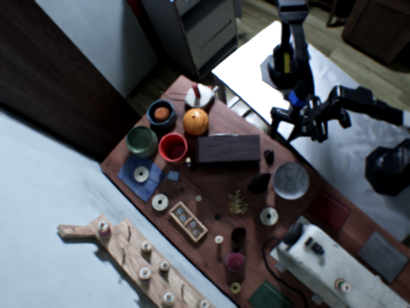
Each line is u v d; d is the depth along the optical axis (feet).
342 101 1.894
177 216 3.239
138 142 3.627
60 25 4.099
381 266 2.452
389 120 1.876
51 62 2.551
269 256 2.844
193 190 3.292
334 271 1.870
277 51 3.341
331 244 1.937
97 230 1.692
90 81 3.146
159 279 1.543
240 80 3.969
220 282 2.901
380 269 2.446
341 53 5.750
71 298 1.040
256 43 4.083
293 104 2.586
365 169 3.107
